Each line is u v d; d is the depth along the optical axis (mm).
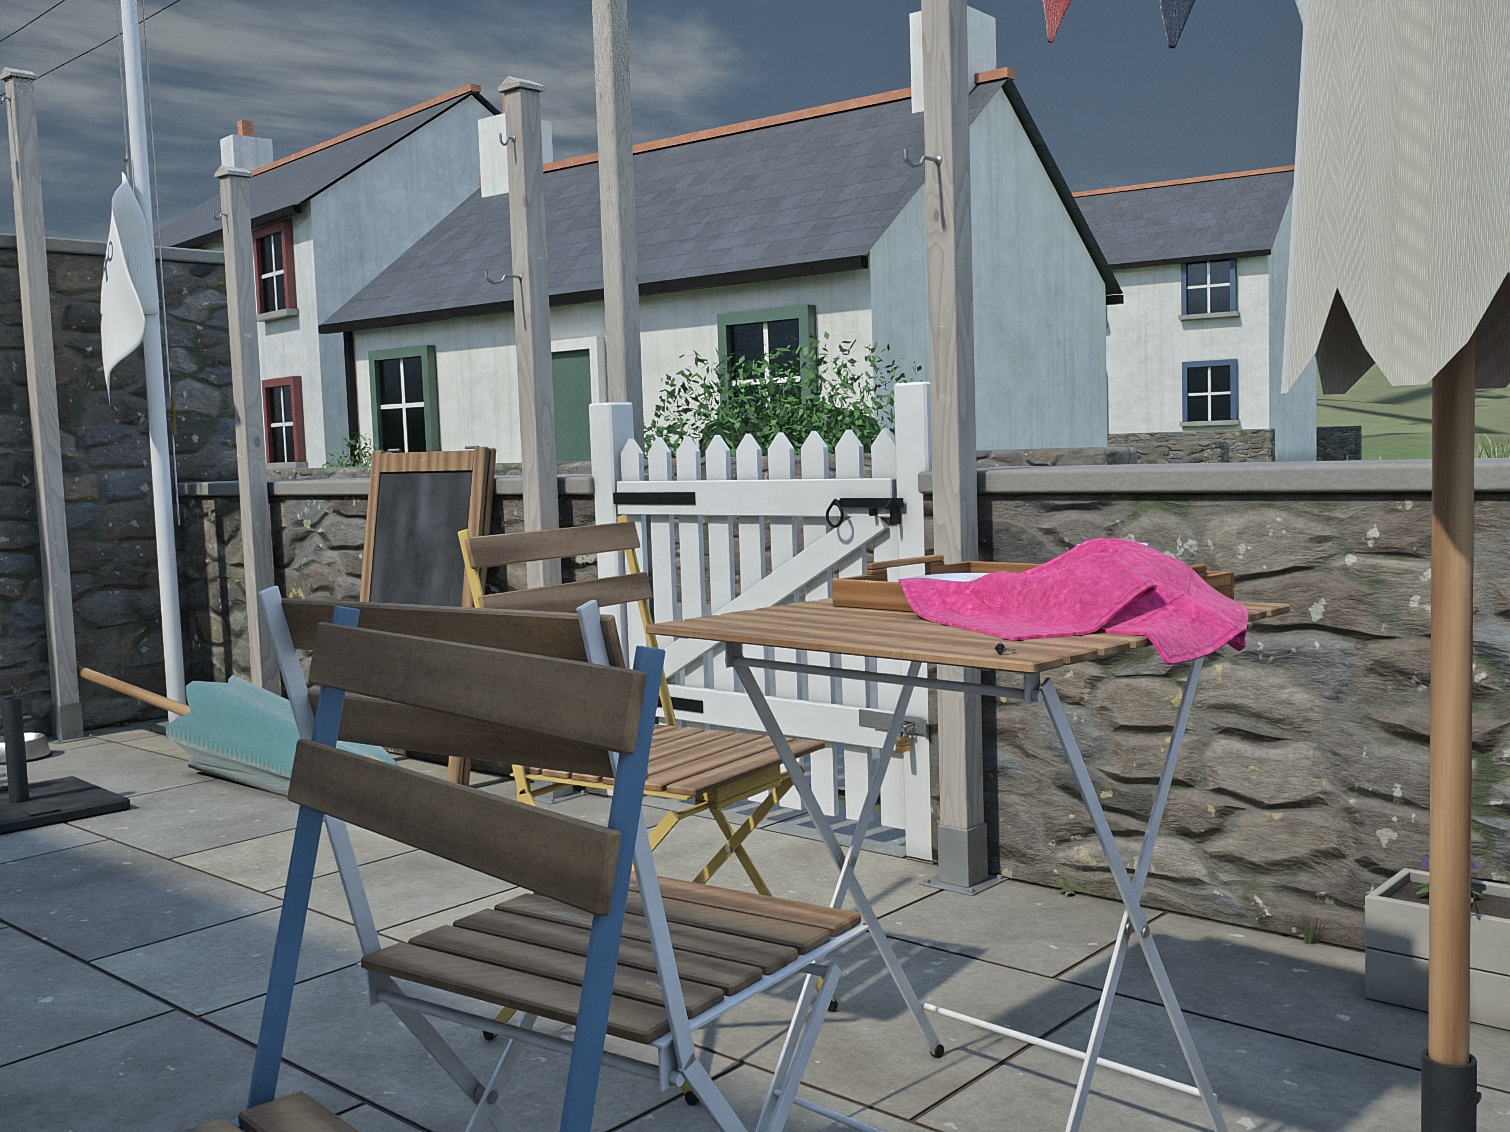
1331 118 1353
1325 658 2654
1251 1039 2288
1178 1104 2075
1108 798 2978
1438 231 1258
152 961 2818
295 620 1363
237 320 4932
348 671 1107
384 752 3993
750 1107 2111
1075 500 2970
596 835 848
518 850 903
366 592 4518
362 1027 2456
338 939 2910
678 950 1424
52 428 5061
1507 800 2467
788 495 3491
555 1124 2078
